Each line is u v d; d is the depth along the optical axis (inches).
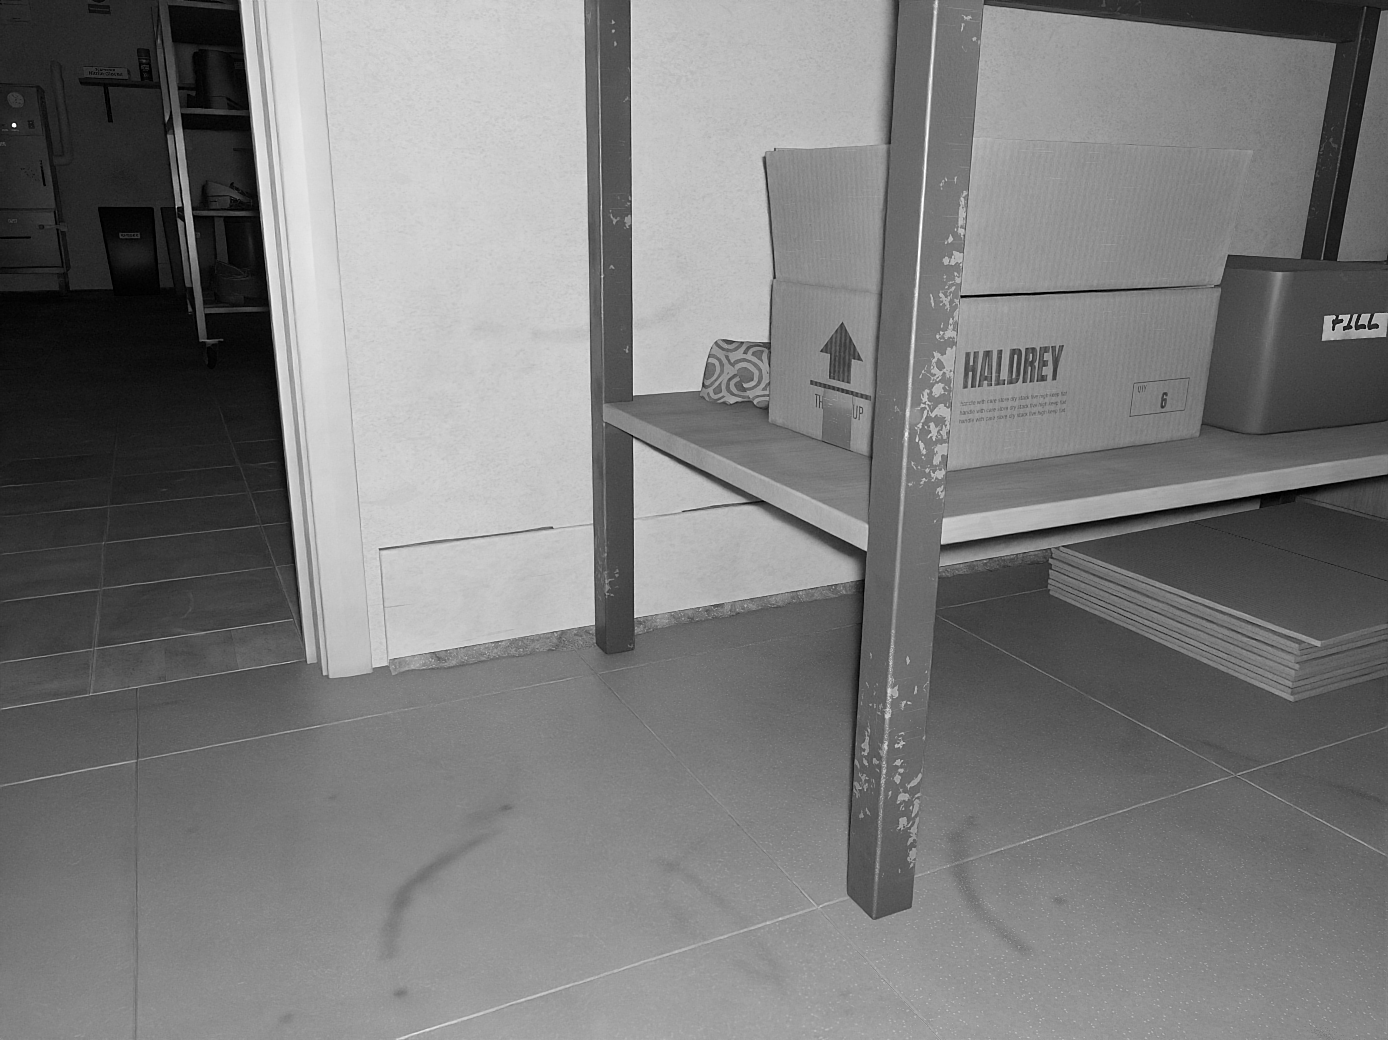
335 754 44.01
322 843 37.98
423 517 51.26
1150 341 41.26
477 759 43.75
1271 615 51.36
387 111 45.91
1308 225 70.06
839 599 61.65
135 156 242.31
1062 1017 30.27
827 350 41.56
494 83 47.52
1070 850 38.06
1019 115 60.28
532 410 52.25
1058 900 35.33
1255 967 32.33
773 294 44.46
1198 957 32.73
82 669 51.56
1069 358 39.48
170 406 114.89
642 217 52.14
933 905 35.01
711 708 48.34
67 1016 29.90
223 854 37.28
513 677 51.22
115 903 34.66
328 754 44.01
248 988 31.02
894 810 33.24
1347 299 43.83
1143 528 73.03
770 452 40.83
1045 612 60.05
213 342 136.84
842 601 61.35
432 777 42.36
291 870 36.45
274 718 46.98
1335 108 67.60
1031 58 59.63
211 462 91.30
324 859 37.07
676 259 53.49
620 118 46.97
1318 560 59.34
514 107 48.17
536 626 54.86
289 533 72.49
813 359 42.49
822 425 42.41
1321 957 32.80
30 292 239.64
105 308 209.86
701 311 54.83
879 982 31.54
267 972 31.66
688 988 31.22
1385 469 41.84
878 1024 29.93
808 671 52.22
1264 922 34.36
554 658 53.38
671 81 51.01
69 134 231.45
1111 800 41.27
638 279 52.88
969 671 52.42
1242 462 40.07
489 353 50.59
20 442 97.75
